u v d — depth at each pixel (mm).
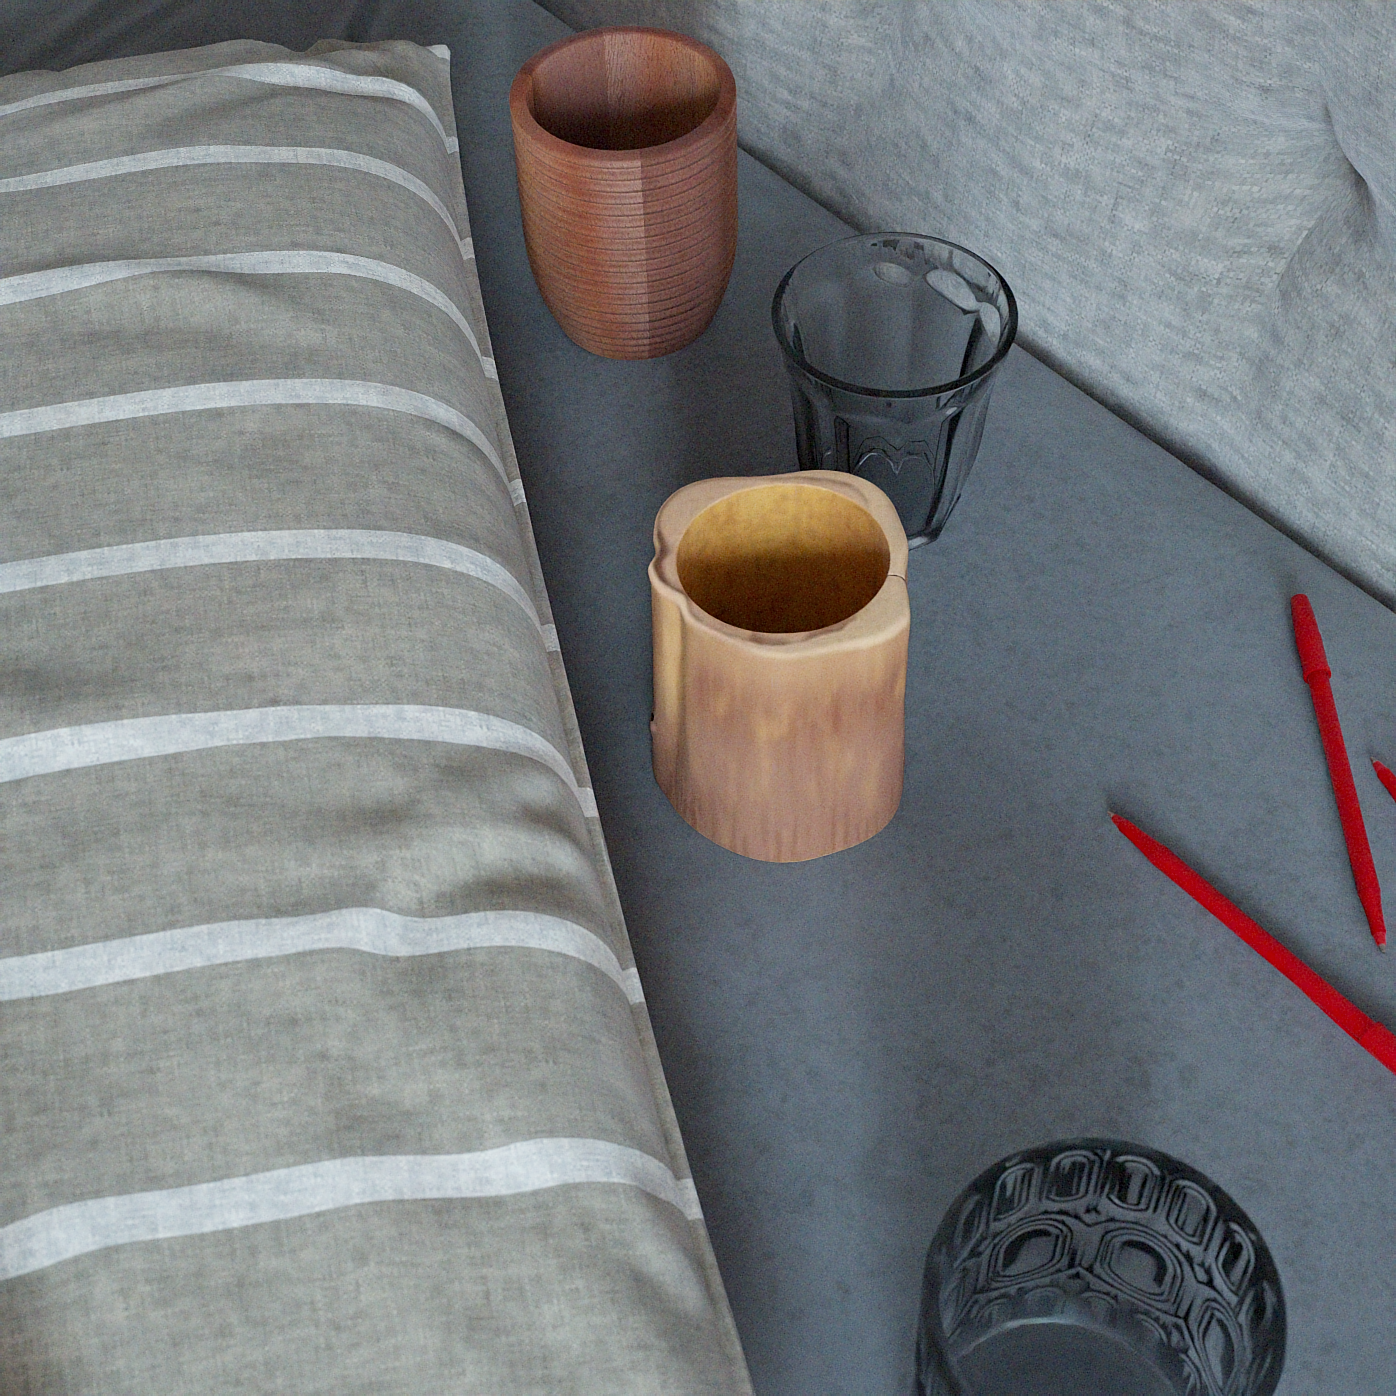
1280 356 775
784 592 689
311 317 663
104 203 698
